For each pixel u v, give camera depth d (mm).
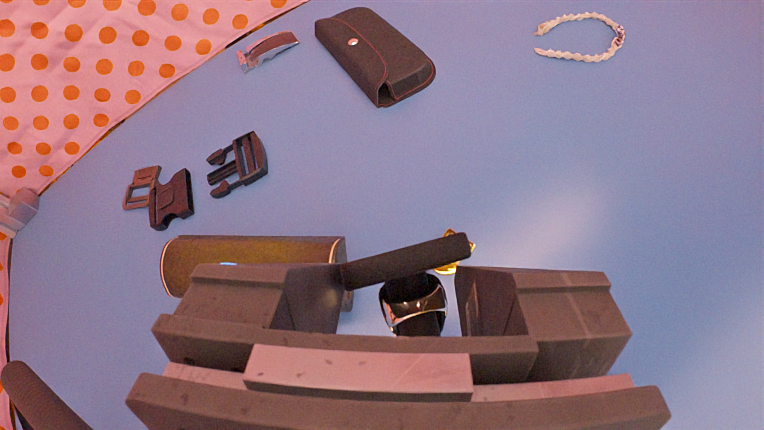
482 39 382
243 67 429
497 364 64
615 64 333
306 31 457
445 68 370
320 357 62
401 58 359
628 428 50
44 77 351
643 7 370
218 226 333
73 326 316
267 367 59
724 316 206
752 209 234
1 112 331
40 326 327
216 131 398
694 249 234
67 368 293
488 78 352
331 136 355
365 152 337
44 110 375
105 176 415
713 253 229
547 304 76
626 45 343
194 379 62
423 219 294
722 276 219
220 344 65
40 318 332
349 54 371
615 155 286
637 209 260
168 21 406
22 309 346
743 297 207
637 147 285
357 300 274
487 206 288
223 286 82
